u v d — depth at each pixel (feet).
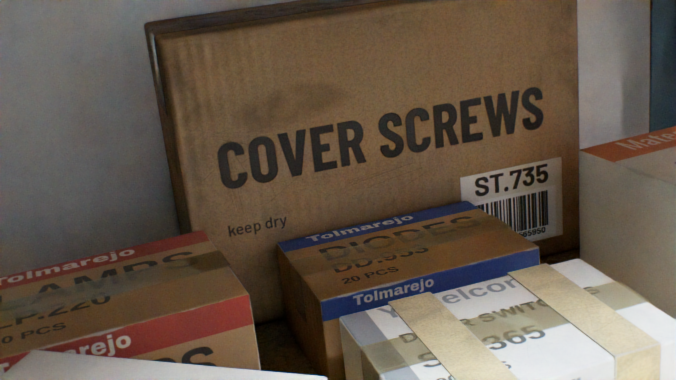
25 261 2.044
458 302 1.314
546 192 1.918
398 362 1.164
